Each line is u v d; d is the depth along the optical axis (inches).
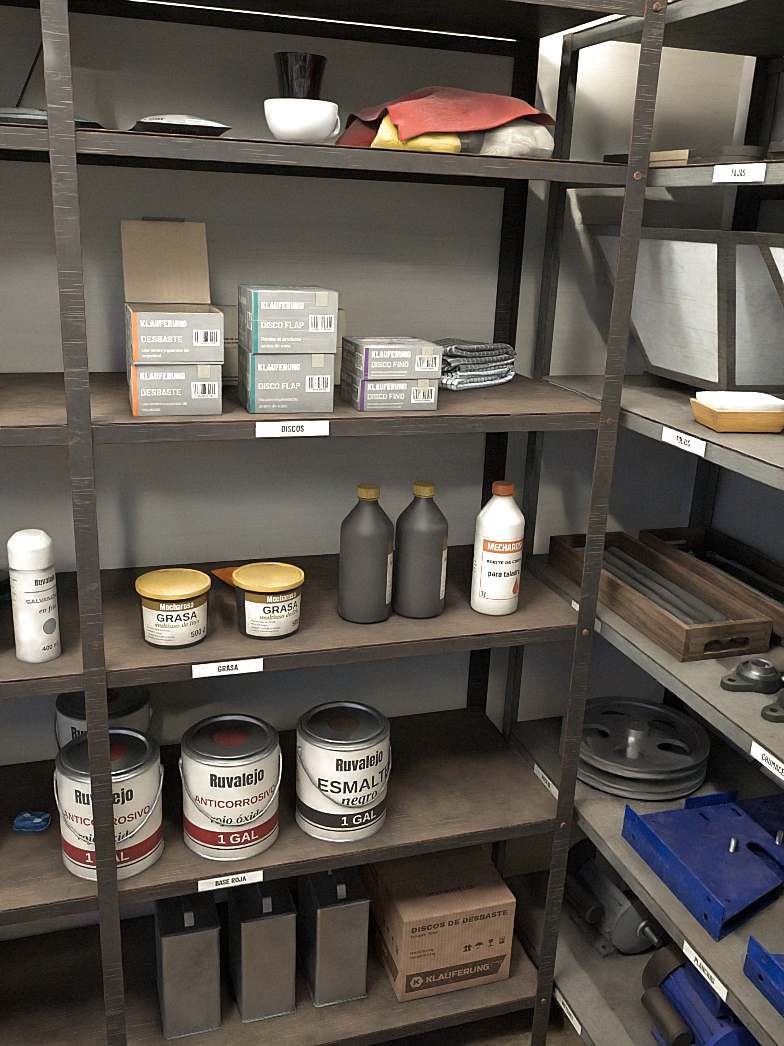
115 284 68.07
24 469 70.06
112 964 64.11
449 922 75.03
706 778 78.41
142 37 63.83
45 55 46.82
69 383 51.86
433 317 76.09
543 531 85.40
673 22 56.60
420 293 75.15
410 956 74.90
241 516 76.29
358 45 68.13
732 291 58.39
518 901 88.08
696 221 80.60
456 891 77.11
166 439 54.52
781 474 50.11
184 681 79.18
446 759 79.49
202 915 71.25
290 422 56.30
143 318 53.47
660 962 74.36
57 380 65.02
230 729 67.68
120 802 61.97
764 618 63.60
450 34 69.12
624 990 78.40
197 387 55.61
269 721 82.80
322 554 78.79
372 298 74.10
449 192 73.39
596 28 64.41
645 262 65.24
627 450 85.48
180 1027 71.88
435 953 75.56
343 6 61.83
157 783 64.43
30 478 70.39
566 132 70.60
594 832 71.26
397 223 72.90
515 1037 80.32
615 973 80.14
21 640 57.87
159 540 74.83
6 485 70.02
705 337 62.63
